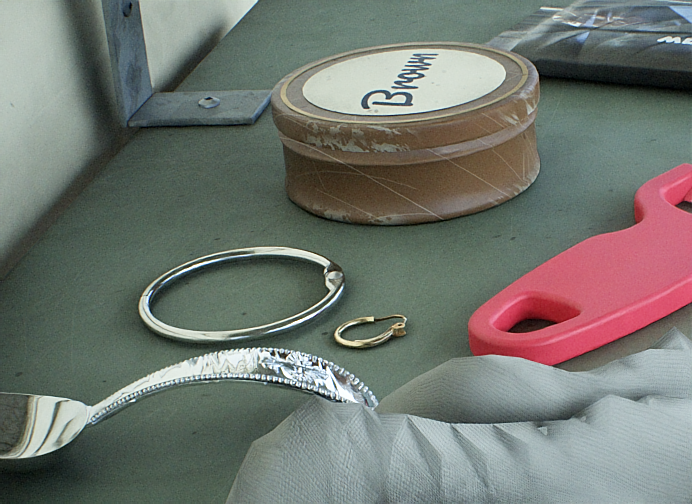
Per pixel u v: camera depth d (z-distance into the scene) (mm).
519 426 346
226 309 484
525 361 361
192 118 618
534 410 357
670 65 610
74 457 417
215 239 528
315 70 563
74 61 613
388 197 523
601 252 481
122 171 585
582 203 534
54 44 598
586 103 612
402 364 449
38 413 424
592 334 445
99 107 632
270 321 476
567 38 637
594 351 448
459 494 342
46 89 590
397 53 571
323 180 529
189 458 414
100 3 638
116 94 617
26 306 495
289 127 528
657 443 355
